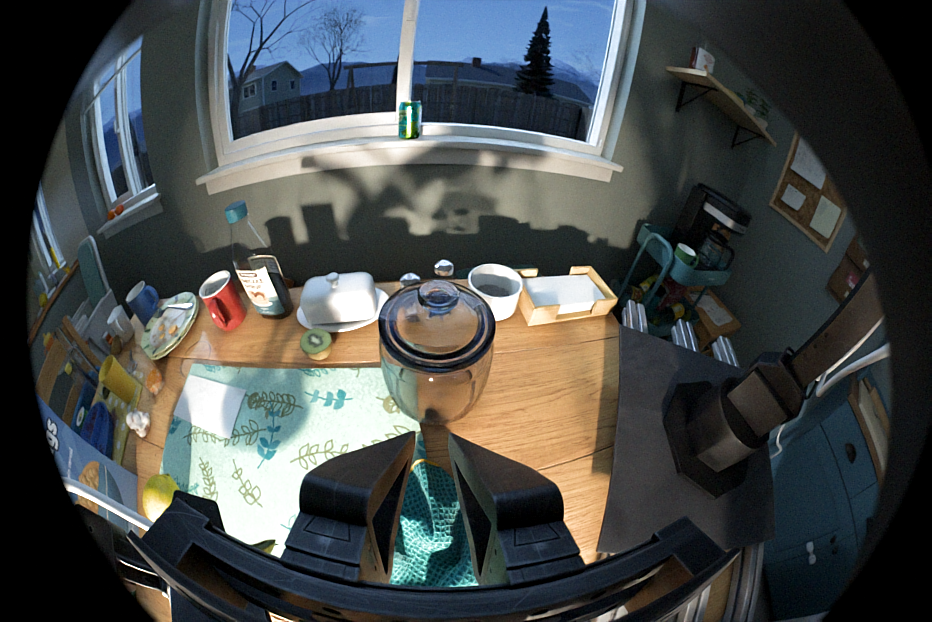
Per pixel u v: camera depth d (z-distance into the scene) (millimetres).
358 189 743
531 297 508
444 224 903
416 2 428
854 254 340
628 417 315
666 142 801
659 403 333
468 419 344
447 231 925
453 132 753
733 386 256
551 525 52
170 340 272
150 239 488
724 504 195
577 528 236
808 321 664
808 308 667
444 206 857
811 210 582
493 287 541
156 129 264
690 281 769
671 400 334
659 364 392
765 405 194
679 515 200
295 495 211
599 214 998
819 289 594
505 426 342
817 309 608
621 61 625
